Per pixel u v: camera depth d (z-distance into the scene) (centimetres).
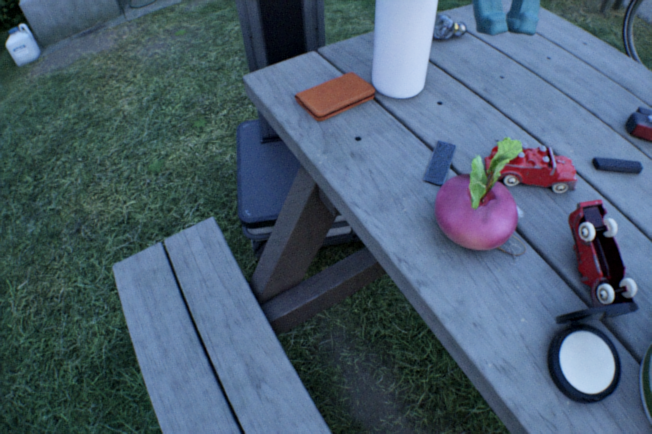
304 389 56.8
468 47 61.5
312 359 101.3
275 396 56.2
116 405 93.5
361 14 229.3
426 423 88.5
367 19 224.3
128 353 100.6
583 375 27.3
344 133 48.5
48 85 202.3
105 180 148.8
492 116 49.7
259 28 89.9
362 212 40.6
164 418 54.1
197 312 65.6
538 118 49.2
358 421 90.4
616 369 27.1
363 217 40.3
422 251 37.3
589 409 26.3
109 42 232.3
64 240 130.4
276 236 62.6
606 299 29.6
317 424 53.3
